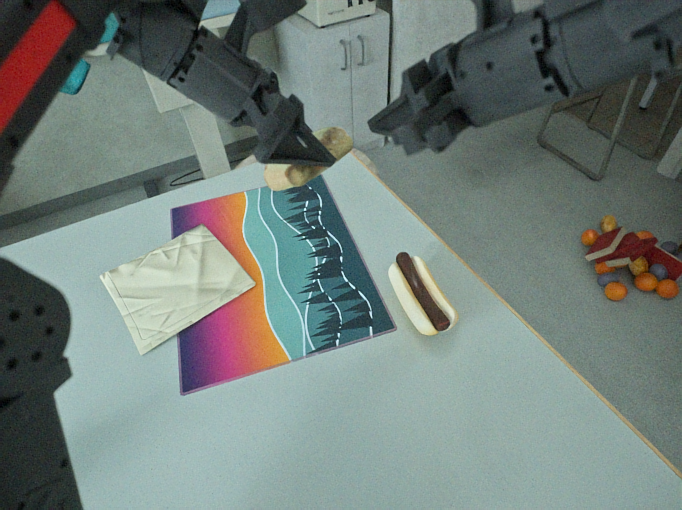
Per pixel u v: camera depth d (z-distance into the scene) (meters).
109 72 2.008
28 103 0.212
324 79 2.064
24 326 0.204
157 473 0.506
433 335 0.614
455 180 2.297
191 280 0.704
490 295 0.657
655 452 0.491
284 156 0.381
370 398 0.555
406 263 0.651
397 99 0.310
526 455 0.496
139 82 2.096
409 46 2.194
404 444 0.513
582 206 2.098
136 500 0.487
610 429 0.511
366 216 0.798
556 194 2.171
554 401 0.538
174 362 0.608
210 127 2.064
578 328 1.629
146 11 0.308
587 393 0.543
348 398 0.556
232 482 0.494
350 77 2.125
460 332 0.615
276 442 0.523
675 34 0.172
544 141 2.454
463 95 0.272
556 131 2.567
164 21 0.315
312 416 0.543
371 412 0.542
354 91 2.188
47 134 2.050
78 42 0.238
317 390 0.566
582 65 0.226
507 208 2.119
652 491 0.464
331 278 0.696
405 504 0.469
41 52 0.217
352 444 0.516
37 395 0.228
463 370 0.574
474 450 0.503
